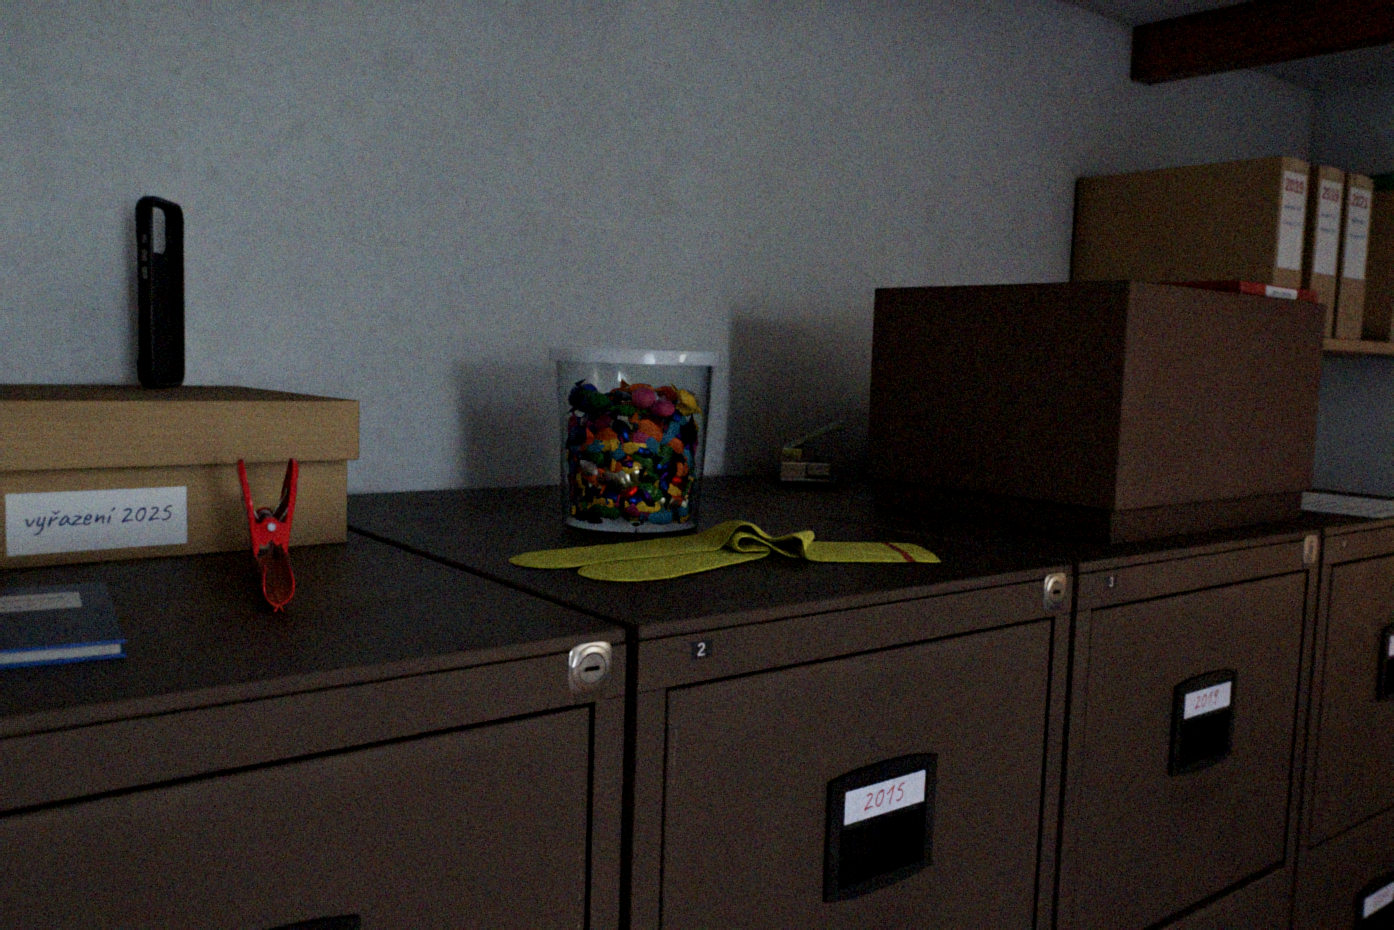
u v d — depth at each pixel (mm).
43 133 1018
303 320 1173
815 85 1566
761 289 1541
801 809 752
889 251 1683
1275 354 1161
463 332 1282
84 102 1036
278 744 536
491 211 1289
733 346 1520
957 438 1129
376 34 1192
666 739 680
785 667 736
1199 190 1770
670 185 1435
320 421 871
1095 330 1011
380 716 566
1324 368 2418
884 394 1199
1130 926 1018
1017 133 1836
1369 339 1977
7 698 488
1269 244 1690
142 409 792
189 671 537
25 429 748
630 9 1376
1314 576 1174
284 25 1135
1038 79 1856
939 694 828
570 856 642
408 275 1237
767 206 1534
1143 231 1843
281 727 536
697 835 700
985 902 884
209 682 521
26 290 1021
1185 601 1025
